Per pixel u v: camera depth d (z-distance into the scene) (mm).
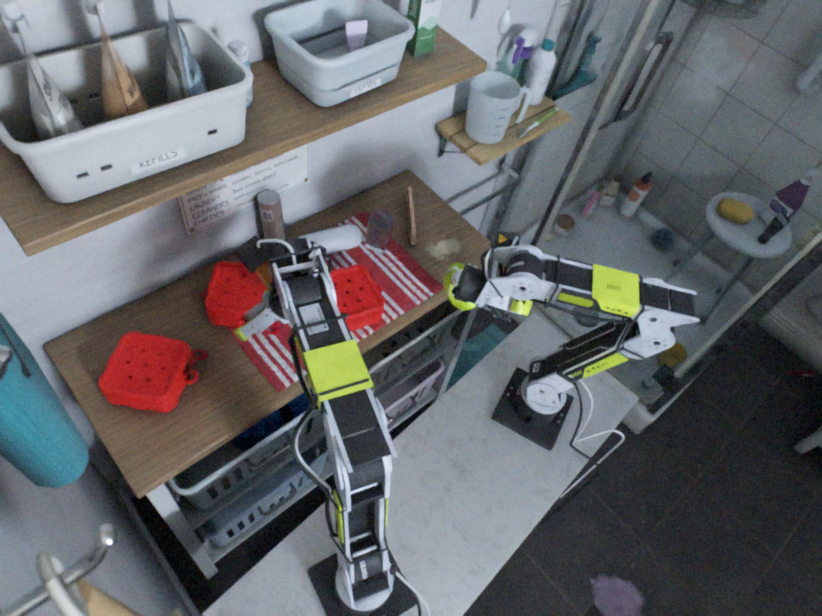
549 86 1699
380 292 1271
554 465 1195
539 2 1443
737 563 1911
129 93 729
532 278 886
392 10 979
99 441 1463
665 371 1888
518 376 1288
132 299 1196
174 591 1477
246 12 926
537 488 1161
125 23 813
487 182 1948
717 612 1811
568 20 1551
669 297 939
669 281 2487
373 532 889
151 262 1161
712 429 2196
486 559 1067
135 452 1020
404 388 1969
